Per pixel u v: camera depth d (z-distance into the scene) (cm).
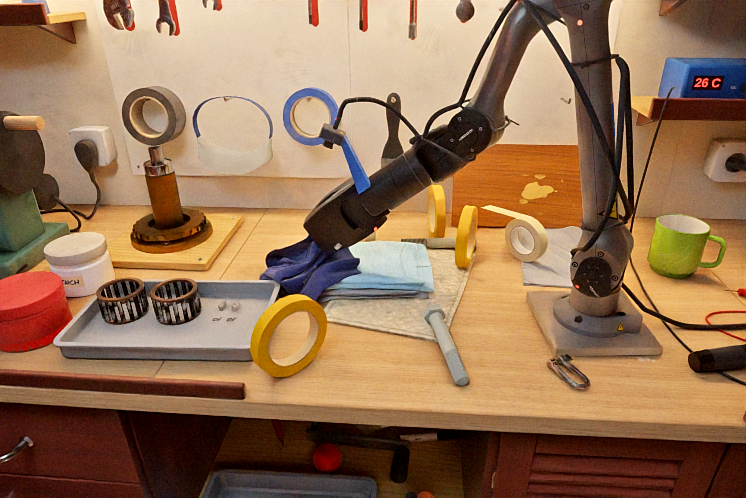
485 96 71.7
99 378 66.3
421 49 101.4
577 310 76.0
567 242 103.2
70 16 100.2
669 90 90.3
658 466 69.1
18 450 74.2
